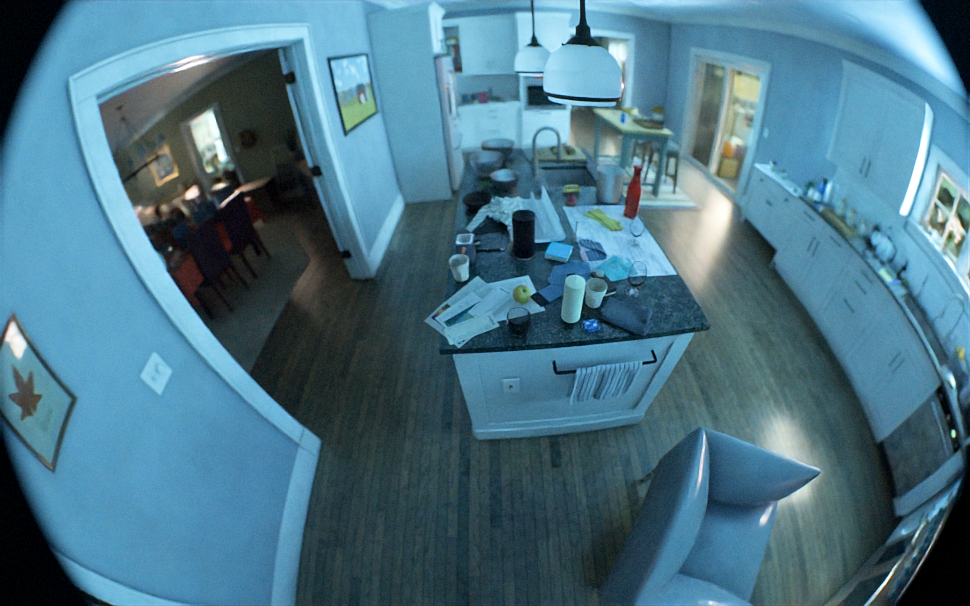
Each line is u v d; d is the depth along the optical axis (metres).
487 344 1.065
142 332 0.599
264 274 3.074
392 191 3.537
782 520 0.932
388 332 2.340
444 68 2.986
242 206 2.738
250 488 0.980
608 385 1.175
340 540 1.209
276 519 1.072
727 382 1.735
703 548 0.725
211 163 5.255
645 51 4.408
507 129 5.064
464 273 1.291
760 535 0.674
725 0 1.805
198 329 0.880
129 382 0.503
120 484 0.321
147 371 0.594
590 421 1.586
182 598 0.293
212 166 5.298
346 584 1.017
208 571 0.509
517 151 2.523
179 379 0.748
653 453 1.494
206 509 0.674
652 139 3.234
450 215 3.614
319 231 3.671
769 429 1.399
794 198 2.194
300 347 2.257
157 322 0.676
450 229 3.379
